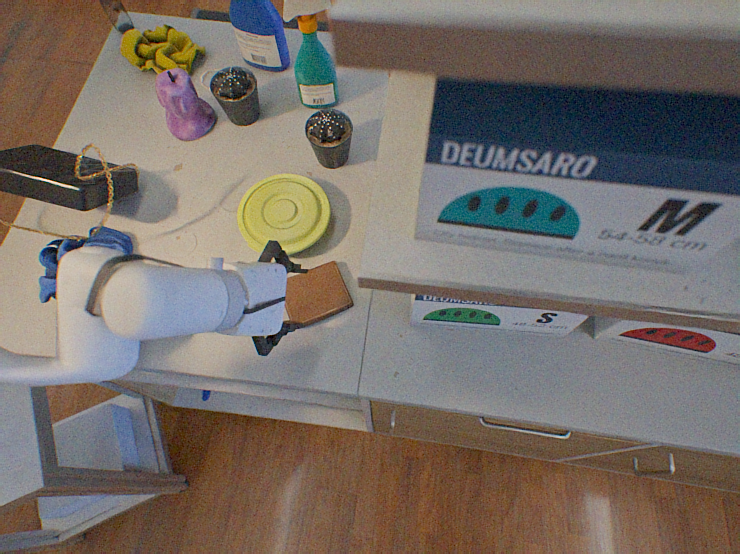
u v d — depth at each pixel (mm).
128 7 2419
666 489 1462
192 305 481
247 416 1575
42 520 1342
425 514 1443
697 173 351
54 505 1253
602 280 480
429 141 364
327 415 1464
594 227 431
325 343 760
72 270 476
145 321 442
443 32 220
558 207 412
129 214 871
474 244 493
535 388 723
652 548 1401
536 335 753
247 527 1442
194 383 1121
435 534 1422
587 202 400
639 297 472
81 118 967
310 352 754
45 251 799
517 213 430
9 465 876
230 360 752
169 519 1457
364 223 853
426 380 731
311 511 1454
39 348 769
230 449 1534
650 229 420
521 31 215
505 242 479
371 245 504
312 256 827
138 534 1444
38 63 2268
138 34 993
